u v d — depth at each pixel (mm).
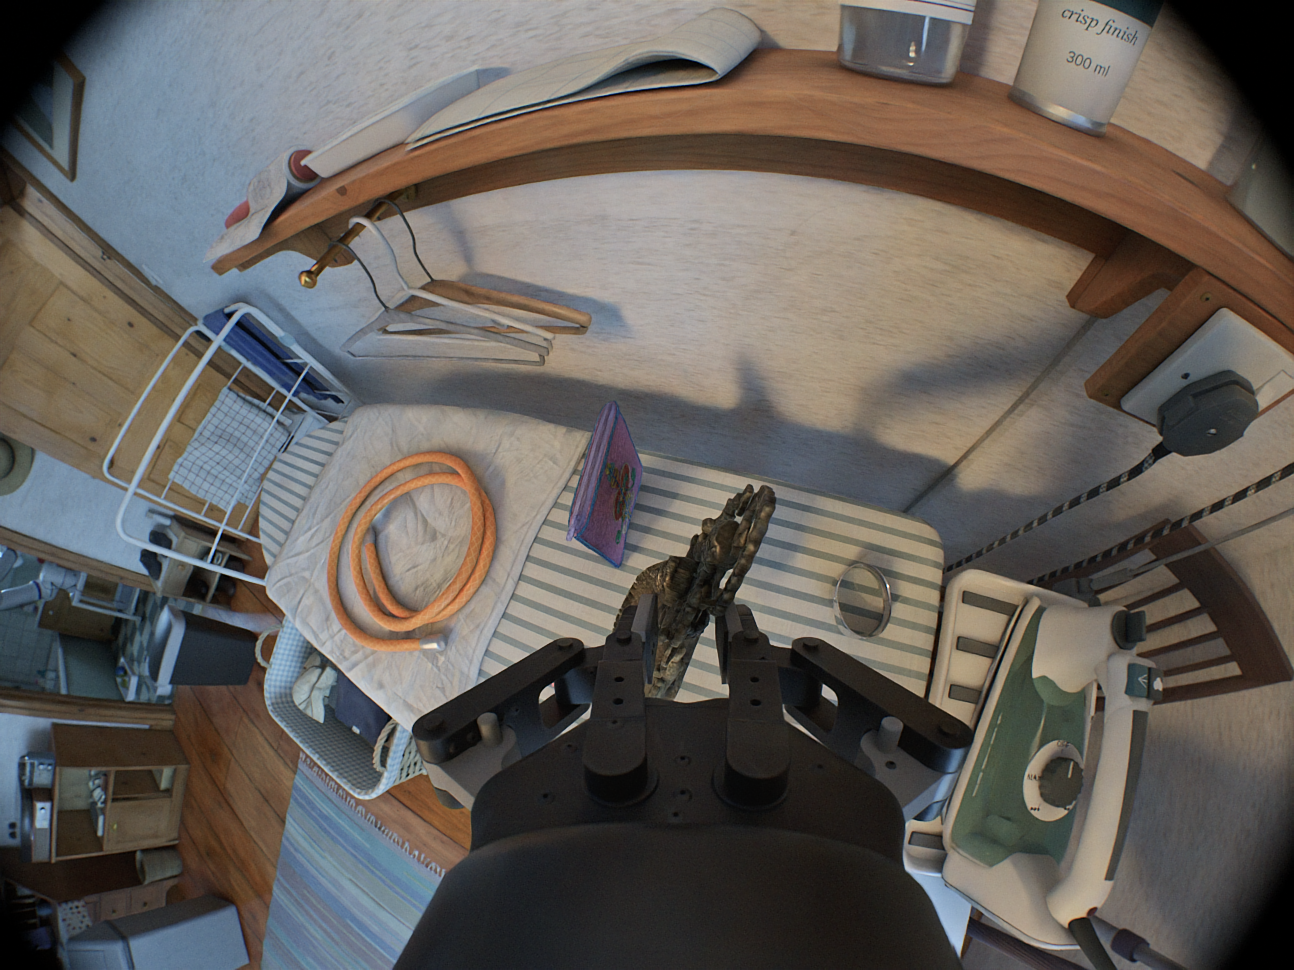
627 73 136
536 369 662
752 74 118
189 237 454
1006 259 216
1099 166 62
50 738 662
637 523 392
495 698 90
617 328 503
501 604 383
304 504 511
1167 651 310
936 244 240
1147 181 56
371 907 934
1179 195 51
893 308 319
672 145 238
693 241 340
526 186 323
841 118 102
